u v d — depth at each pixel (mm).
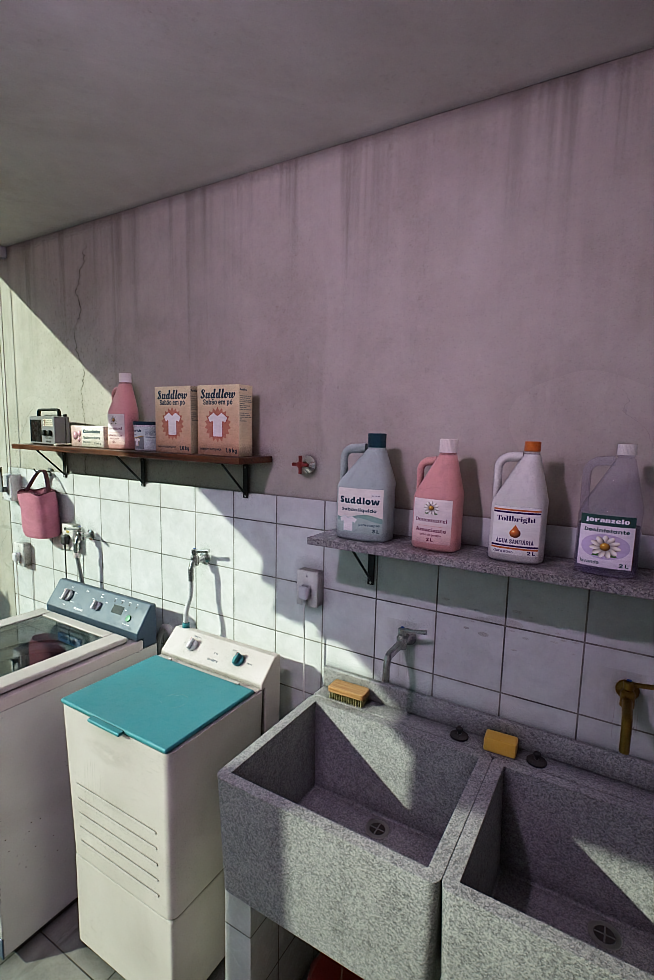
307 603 1710
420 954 1023
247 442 1722
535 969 898
